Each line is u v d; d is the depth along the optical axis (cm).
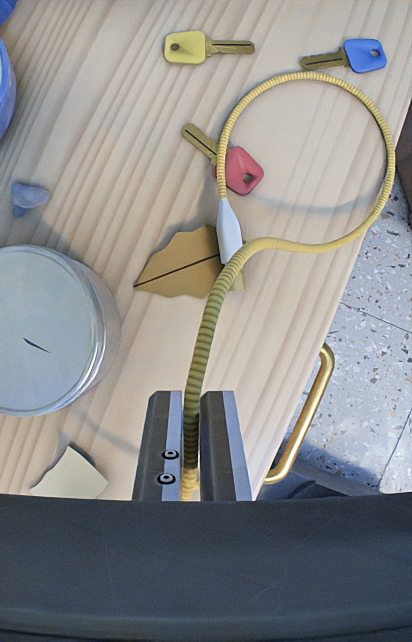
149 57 27.1
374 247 104.9
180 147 27.2
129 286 27.6
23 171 27.8
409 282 104.6
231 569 6.3
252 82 26.8
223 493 9.3
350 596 5.8
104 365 25.5
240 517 7.2
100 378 27.0
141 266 27.5
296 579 6.1
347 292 105.6
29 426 28.2
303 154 26.8
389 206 104.3
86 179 27.6
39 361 22.8
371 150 26.5
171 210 27.3
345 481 97.8
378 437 106.1
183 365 27.6
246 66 26.8
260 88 26.4
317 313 27.0
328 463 107.0
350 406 106.3
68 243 27.7
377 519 7.1
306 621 5.5
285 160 26.9
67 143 27.6
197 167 27.2
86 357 22.7
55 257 22.5
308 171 26.8
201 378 13.1
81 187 27.6
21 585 5.9
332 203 26.8
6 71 22.7
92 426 28.0
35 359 22.8
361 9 26.2
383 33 26.2
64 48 27.4
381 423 106.0
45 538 6.7
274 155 26.9
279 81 26.4
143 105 27.2
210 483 9.7
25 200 26.6
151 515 7.2
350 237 24.6
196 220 27.3
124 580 6.1
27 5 27.4
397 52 26.2
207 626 5.5
